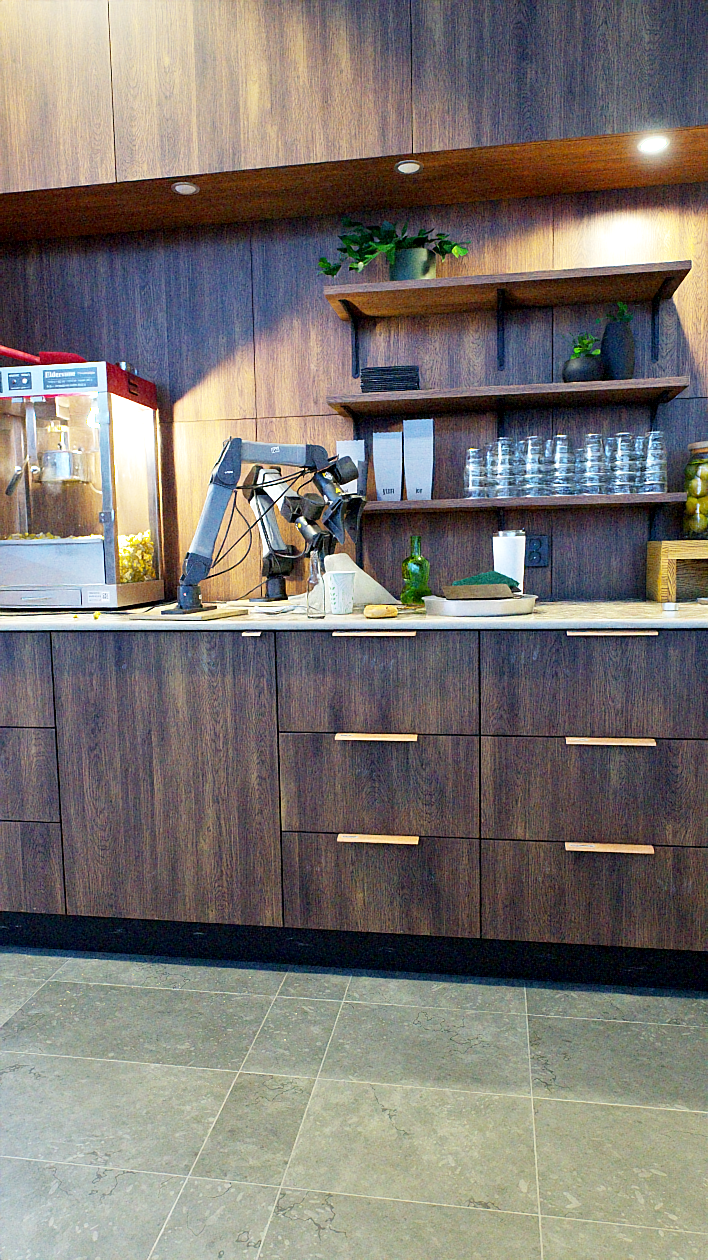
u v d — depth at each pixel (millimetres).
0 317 2911
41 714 2226
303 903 2159
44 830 2260
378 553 2778
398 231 2662
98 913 2259
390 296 2470
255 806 2153
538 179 2464
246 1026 1958
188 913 2215
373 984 2134
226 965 2247
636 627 1932
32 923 2363
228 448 2206
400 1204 1421
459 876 2083
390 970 2200
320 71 2304
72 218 2684
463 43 2236
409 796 2084
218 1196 1446
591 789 2008
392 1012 2005
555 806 2026
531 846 2046
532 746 2021
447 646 2030
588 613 2110
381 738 2053
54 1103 1698
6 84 2452
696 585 2592
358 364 2722
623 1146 1546
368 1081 1748
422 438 2481
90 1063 1829
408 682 2055
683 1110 1641
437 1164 1511
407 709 2062
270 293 2749
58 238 2848
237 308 2772
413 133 2280
